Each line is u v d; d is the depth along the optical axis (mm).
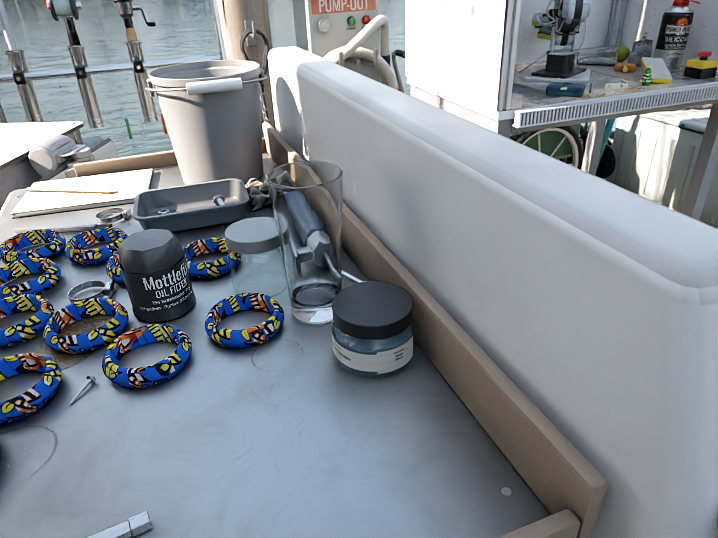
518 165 397
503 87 1484
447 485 391
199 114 854
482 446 421
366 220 679
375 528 363
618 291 297
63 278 680
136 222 824
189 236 773
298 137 927
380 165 594
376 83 685
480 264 434
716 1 1830
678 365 272
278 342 547
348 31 2380
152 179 991
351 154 679
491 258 416
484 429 441
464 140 457
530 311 381
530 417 367
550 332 364
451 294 495
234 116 874
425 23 1791
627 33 2200
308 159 894
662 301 270
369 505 379
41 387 473
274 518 373
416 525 364
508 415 390
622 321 299
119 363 528
